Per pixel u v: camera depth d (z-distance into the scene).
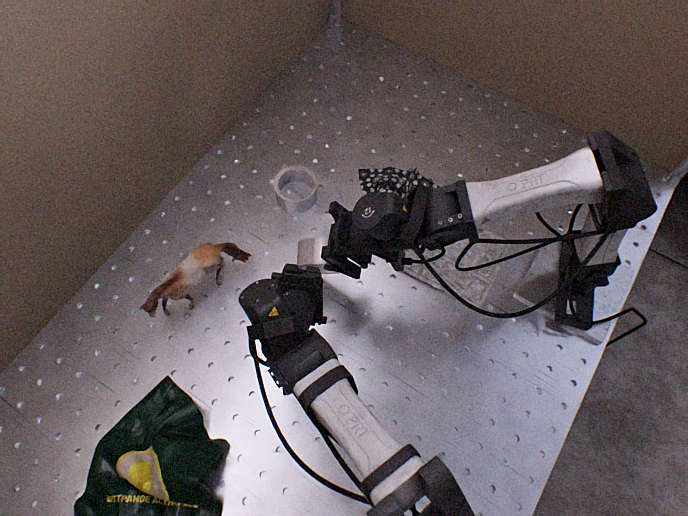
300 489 0.926
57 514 0.907
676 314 1.821
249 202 1.180
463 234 0.776
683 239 1.948
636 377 1.725
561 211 1.175
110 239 1.090
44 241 0.930
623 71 1.098
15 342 1.000
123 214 1.085
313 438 0.963
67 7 0.737
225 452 0.951
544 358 1.030
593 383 1.716
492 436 0.966
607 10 1.020
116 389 0.999
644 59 1.053
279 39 1.260
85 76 0.824
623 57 1.074
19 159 0.797
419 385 1.006
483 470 0.941
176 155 1.139
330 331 1.051
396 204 0.746
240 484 0.929
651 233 1.152
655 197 1.193
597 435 1.646
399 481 0.522
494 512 0.912
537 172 0.721
